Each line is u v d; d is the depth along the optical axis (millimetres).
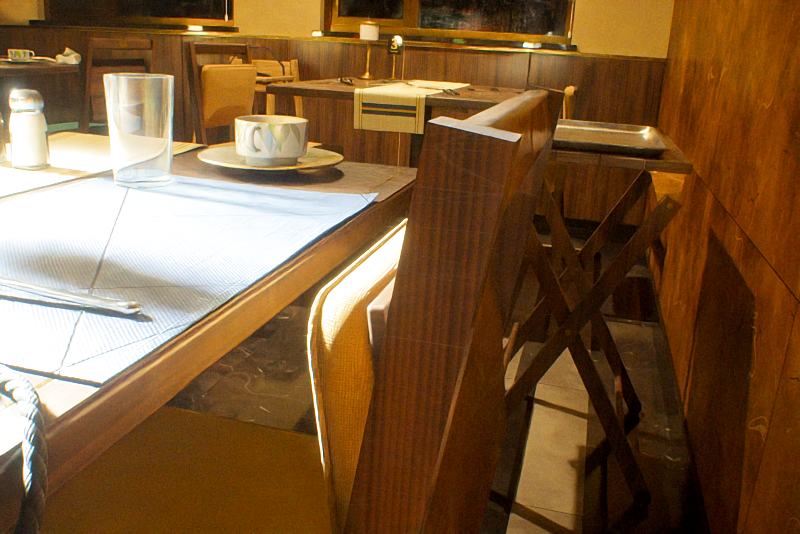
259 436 810
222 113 2993
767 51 1321
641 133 1710
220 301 431
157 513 659
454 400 315
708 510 1321
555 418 1866
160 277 468
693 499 1403
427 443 309
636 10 3354
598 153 1345
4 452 270
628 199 1787
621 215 1802
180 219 616
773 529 932
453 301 288
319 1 3738
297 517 669
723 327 1415
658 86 3406
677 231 2268
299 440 809
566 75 3503
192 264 498
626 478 1507
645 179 1763
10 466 269
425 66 3672
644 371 2173
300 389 1946
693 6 2543
